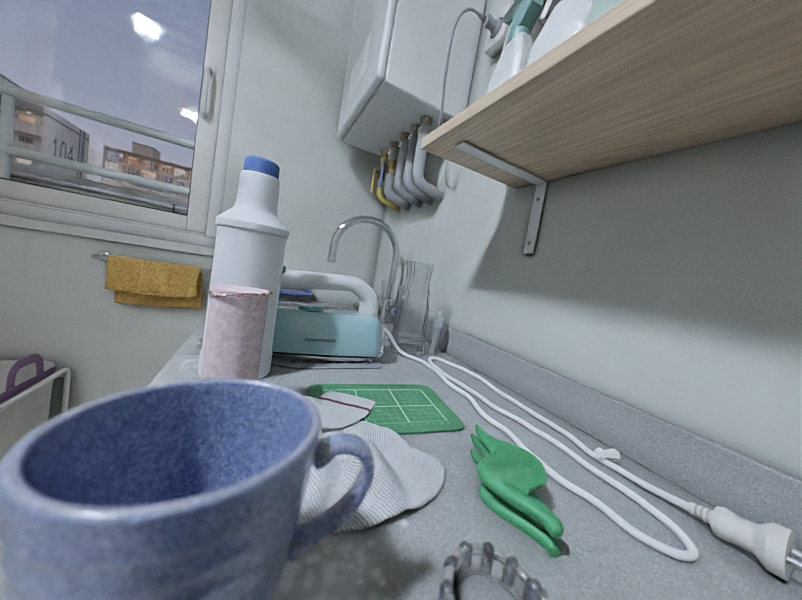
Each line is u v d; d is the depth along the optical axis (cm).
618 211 41.3
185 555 8.0
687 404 32.5
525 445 34.4
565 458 33.1
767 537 21.7
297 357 47.4
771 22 19.3
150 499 13.5
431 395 43.3
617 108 30.1
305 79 104.2
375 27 72.0
